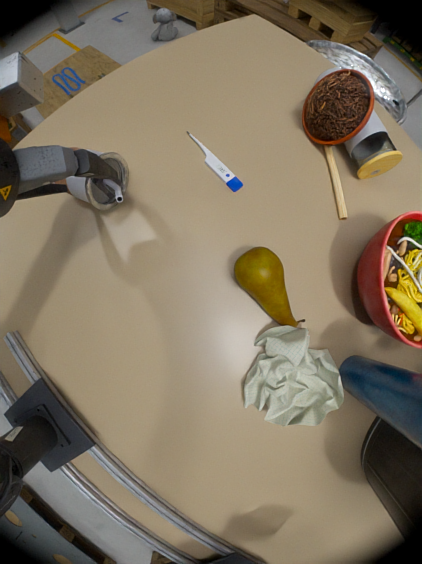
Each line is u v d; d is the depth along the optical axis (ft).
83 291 0.930
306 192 0.956
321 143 0.901
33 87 0.246
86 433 0.828
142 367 0.916
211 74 0.992
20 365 0.846
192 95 0.982
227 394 0.911
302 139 0.971
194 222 0.946
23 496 3.266
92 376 0.912
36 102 0.275
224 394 0.911
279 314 0.818
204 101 0.980
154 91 0.984
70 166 0.378
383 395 0.583
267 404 0.892
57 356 0.915
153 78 0.990
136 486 0.825
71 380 0.910
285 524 0.868
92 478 0.883
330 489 0.881
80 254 0.938
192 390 0.912
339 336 0.924
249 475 0.889
